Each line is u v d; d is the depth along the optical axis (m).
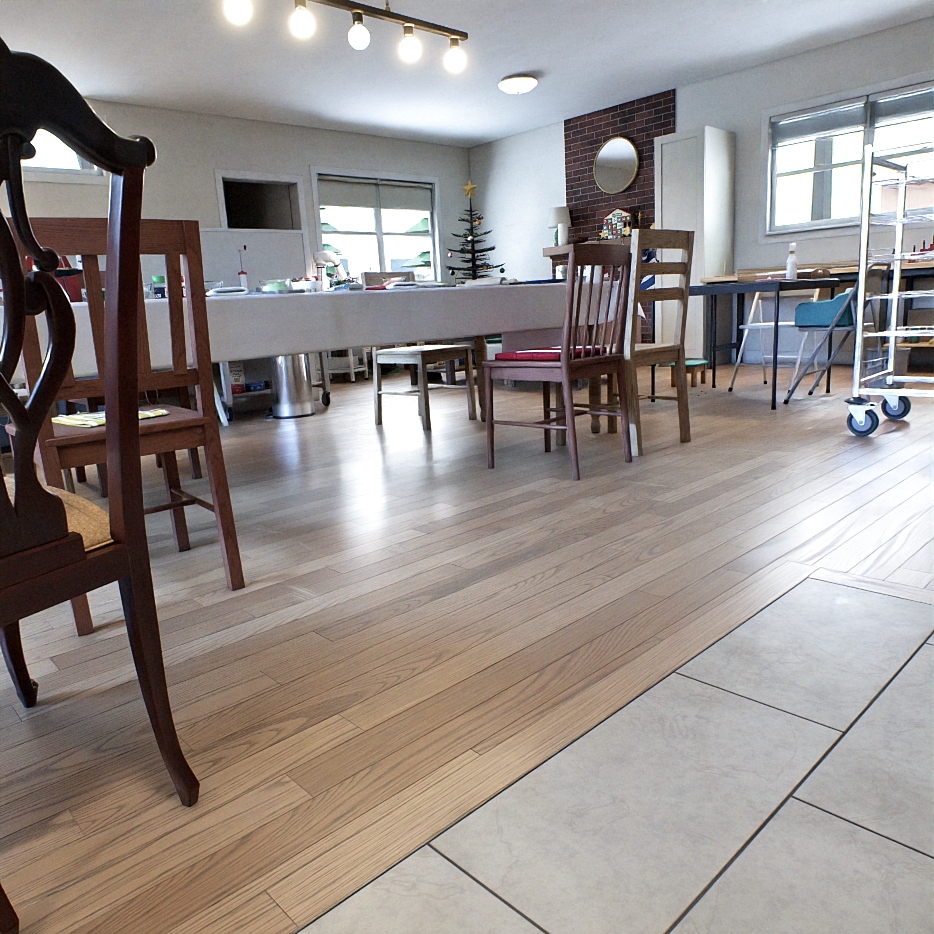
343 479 3.077
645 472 2.869
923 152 5.612
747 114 6.463
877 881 0.838
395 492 2.802
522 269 8.730
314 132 7.539
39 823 1.029
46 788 1.109
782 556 1.881
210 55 5.286
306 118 7.162
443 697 1.304
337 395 6.292
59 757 1.189
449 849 0.935
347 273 7.757
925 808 0.949
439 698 1.302
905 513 2.162
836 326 4.143
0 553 0.844
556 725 1.196
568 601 1.687
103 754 1.190
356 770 1.110
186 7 4.448
